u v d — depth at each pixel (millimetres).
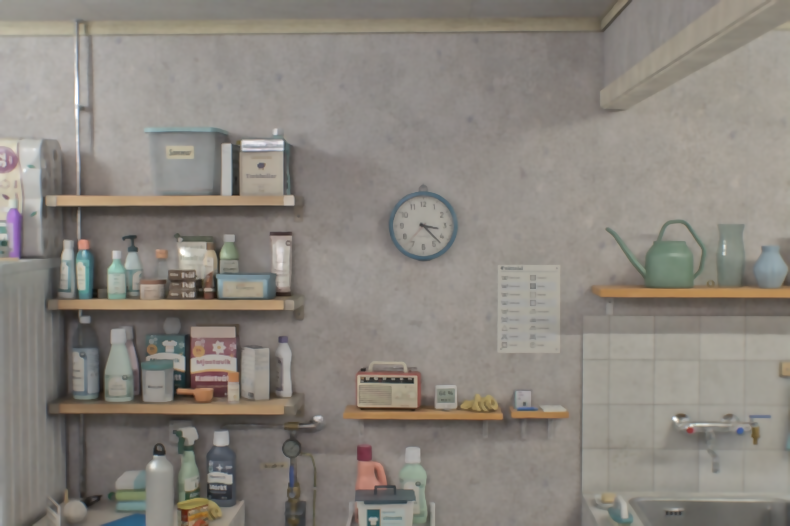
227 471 3692
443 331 3841
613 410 3820
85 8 3595
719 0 2217
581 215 3805
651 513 3748
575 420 3834
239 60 3834
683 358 3802
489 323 3834
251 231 3856
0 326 3269
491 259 3824
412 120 3817
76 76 3802
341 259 3846
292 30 3809
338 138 3830
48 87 3866
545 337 3826
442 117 3812
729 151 3775
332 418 3870
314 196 3842
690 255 3662
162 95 3850
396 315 3846
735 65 3763
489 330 3835
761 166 3773
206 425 3890
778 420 3797
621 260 3806
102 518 3564
